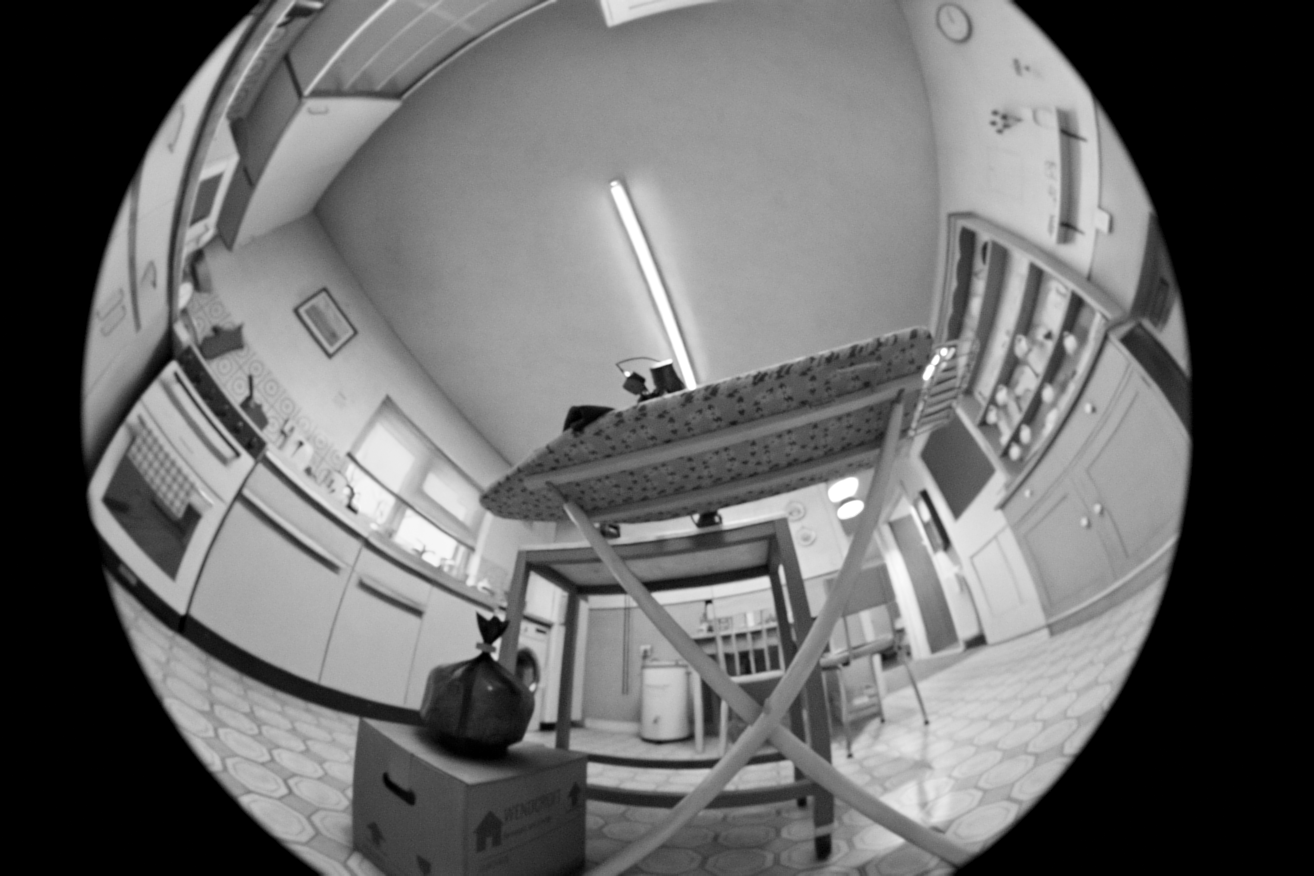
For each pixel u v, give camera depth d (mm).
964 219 969
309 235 1228
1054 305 551
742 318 2001
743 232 1609
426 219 1488
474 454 2644
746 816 366
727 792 311
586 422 529
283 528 680
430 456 2216
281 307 1078
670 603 2482
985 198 806
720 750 921
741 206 1504
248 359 862
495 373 2330
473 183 1381
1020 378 972
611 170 1392
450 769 196
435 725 265
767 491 680
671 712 1527
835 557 2176
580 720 1896
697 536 753
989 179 702
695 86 1051
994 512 1217
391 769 169
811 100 1011
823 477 649
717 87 1044
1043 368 693
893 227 1434
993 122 410
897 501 3094
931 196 1212
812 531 2415
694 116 1172
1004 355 976
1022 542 762
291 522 724
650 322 2044
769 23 717
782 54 846
